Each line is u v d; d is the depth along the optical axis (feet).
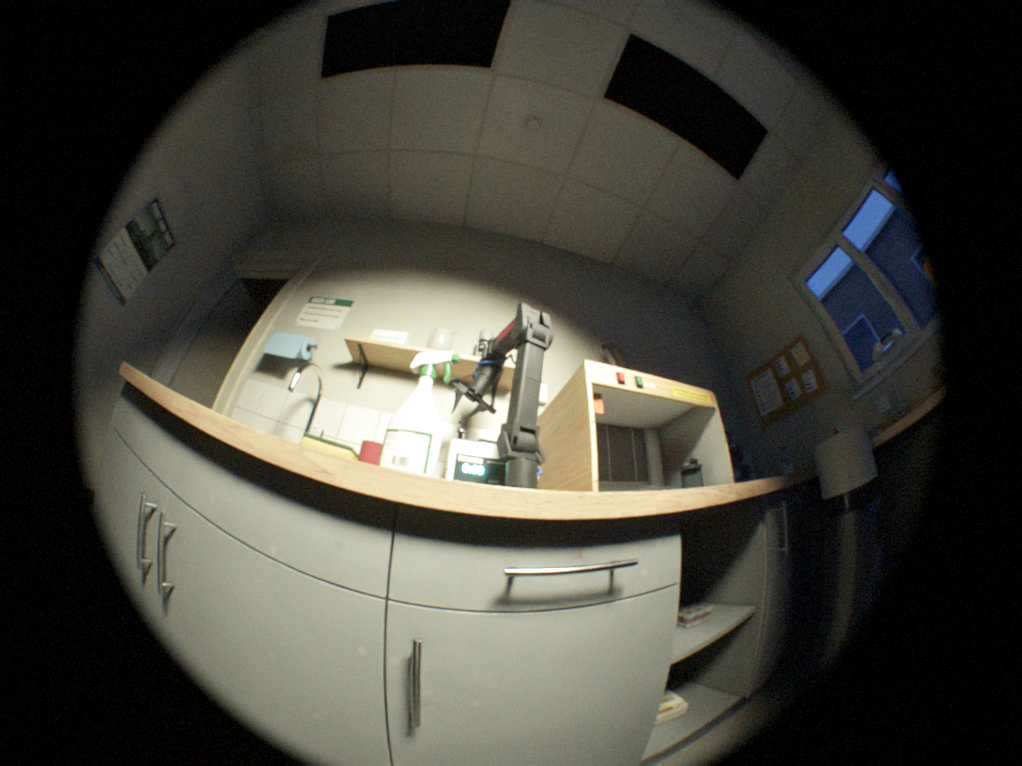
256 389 2.662
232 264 3.667
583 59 1.992
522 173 4.470
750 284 4.688
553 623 0.859
